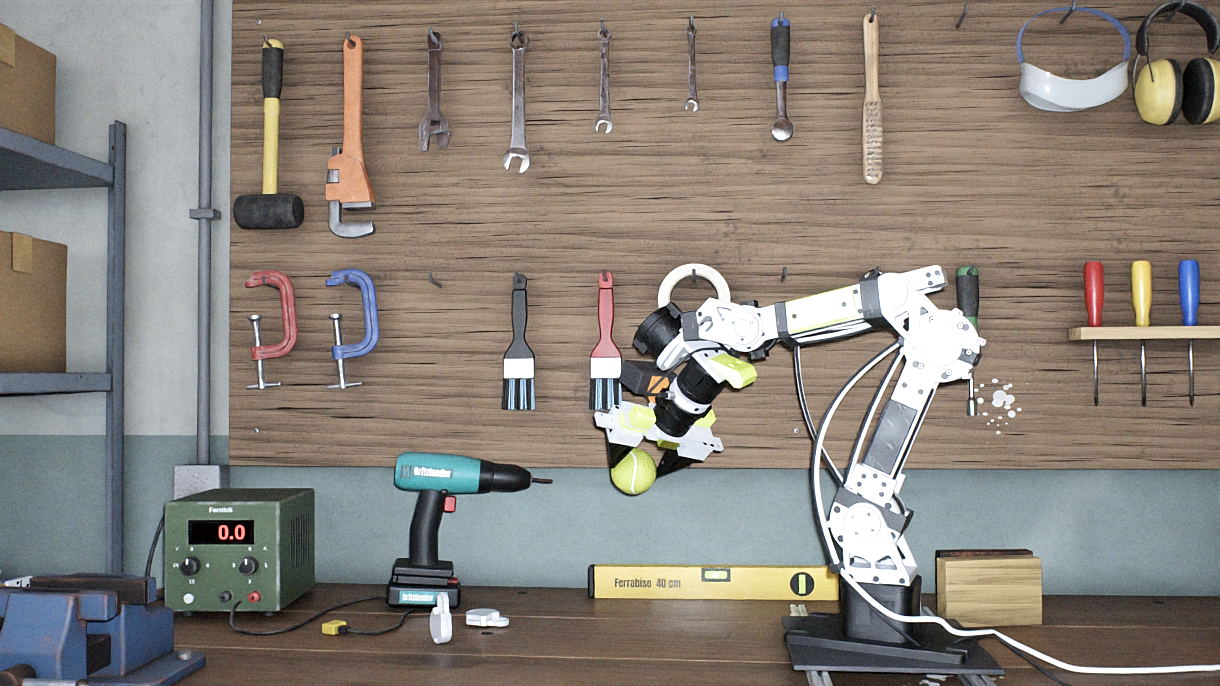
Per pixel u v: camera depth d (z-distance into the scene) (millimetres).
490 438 1613
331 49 1660
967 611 1344
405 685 1109
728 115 1585
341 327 1646
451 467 1481
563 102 1615
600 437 1594
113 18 1743
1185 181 1506
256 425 1657
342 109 1655
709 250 1583
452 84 1636
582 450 1596
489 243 1622
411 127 1642
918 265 1547
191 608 1415
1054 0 1535
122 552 1706
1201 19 1482
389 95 1647
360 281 1608
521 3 1627
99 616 1013
